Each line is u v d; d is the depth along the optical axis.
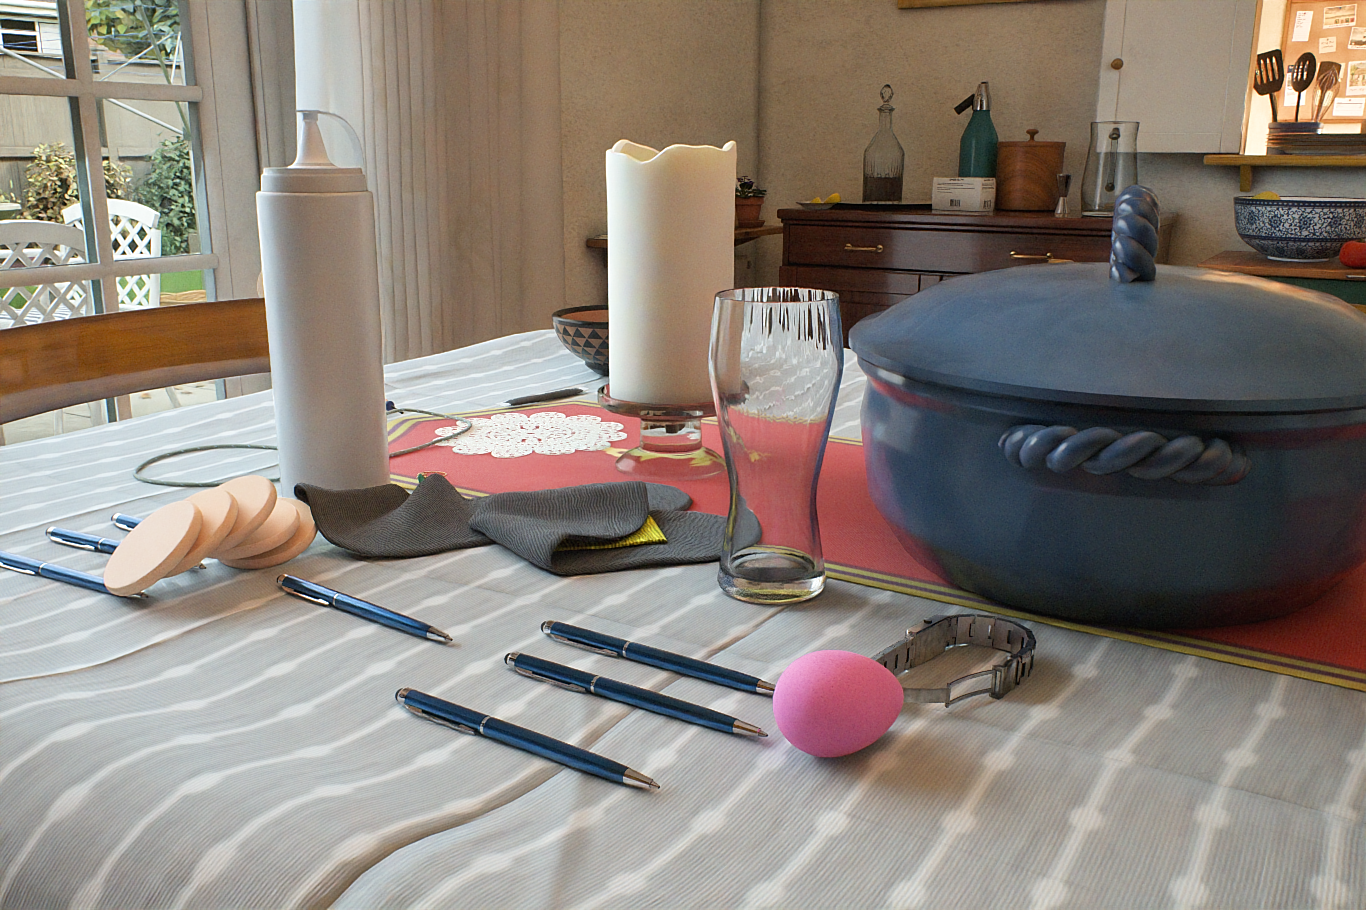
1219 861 0.384
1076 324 0.552
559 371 1.241
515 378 1.200
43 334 1.148
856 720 0.431
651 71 2.864
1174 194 2.832
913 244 2.748
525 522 0.675
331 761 0.436
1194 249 2.836
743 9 3.200
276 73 2.092
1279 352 0.525
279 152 2.121
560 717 0.481
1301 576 0.545
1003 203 2.846
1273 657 0.538
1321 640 0.557
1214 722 0.478
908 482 0.606
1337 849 0.391
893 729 0.472
